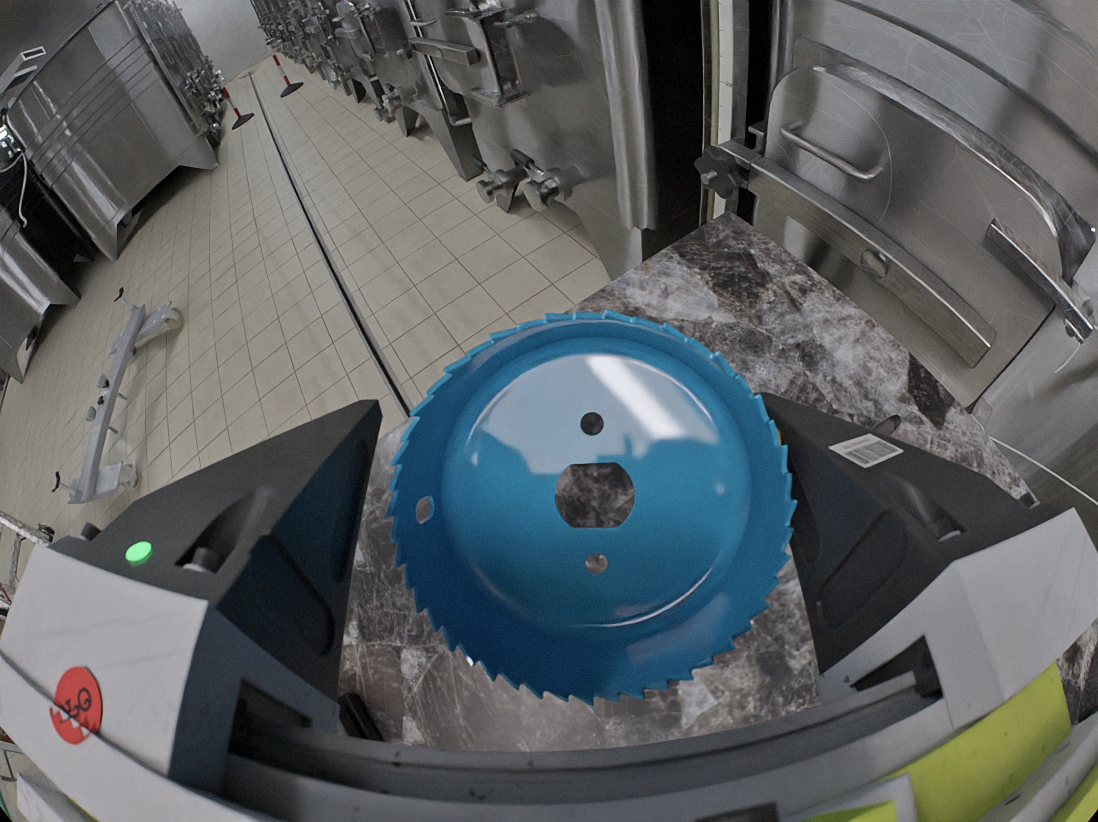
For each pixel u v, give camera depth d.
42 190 2.269
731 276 0.401
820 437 0.076
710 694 0.246
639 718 0.247
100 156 2.143
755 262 0.405
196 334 1.833
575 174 1.046
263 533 0.050
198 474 0.063
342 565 0.075
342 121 2.715
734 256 0.412
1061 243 0.212
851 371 0.334
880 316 0.481
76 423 1.827
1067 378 0.283
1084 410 0.267
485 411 0.114
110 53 1.581
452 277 1.612
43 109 1.374
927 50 0.248
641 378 0.109
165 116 2.388
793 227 0.532
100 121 1.926
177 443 1.514
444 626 0.088
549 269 1.544
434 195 1.908
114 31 1.460
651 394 0.108
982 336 0.323
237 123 3.612
